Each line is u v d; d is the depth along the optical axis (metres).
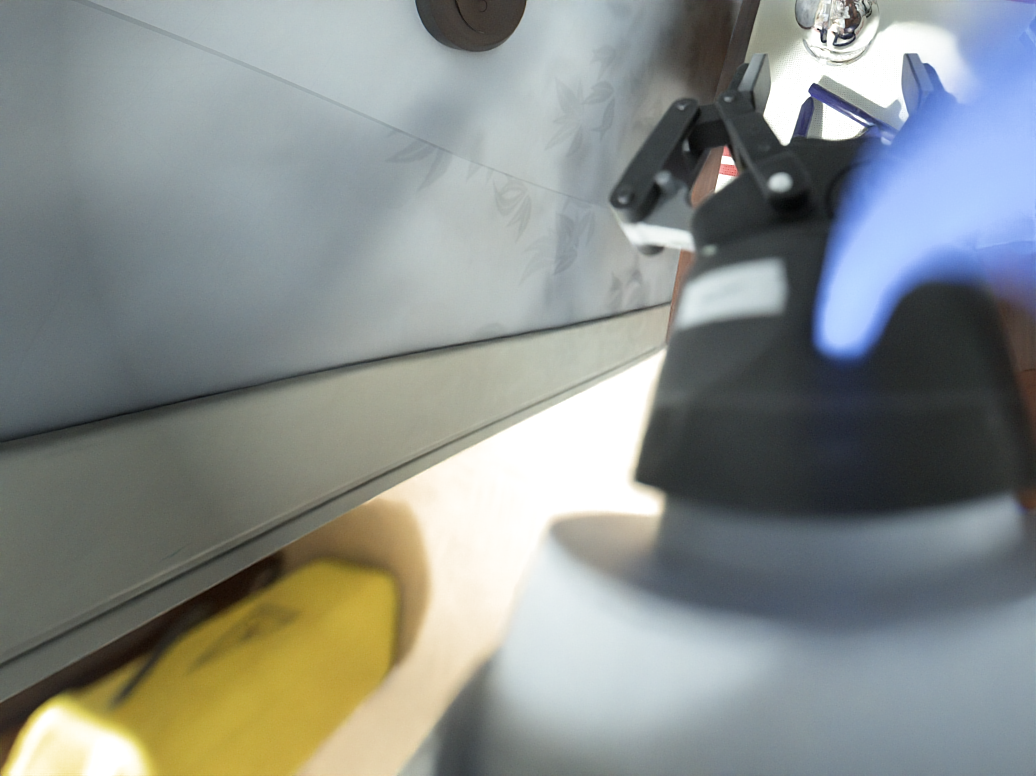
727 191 0.098
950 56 0.323
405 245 0.108
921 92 0.148
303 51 0.069
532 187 0.216
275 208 0.056
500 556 0.334
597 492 0.475
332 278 0.071
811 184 0.100
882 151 0.114
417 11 0.123
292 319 0.054
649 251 0.096
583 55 0.280
